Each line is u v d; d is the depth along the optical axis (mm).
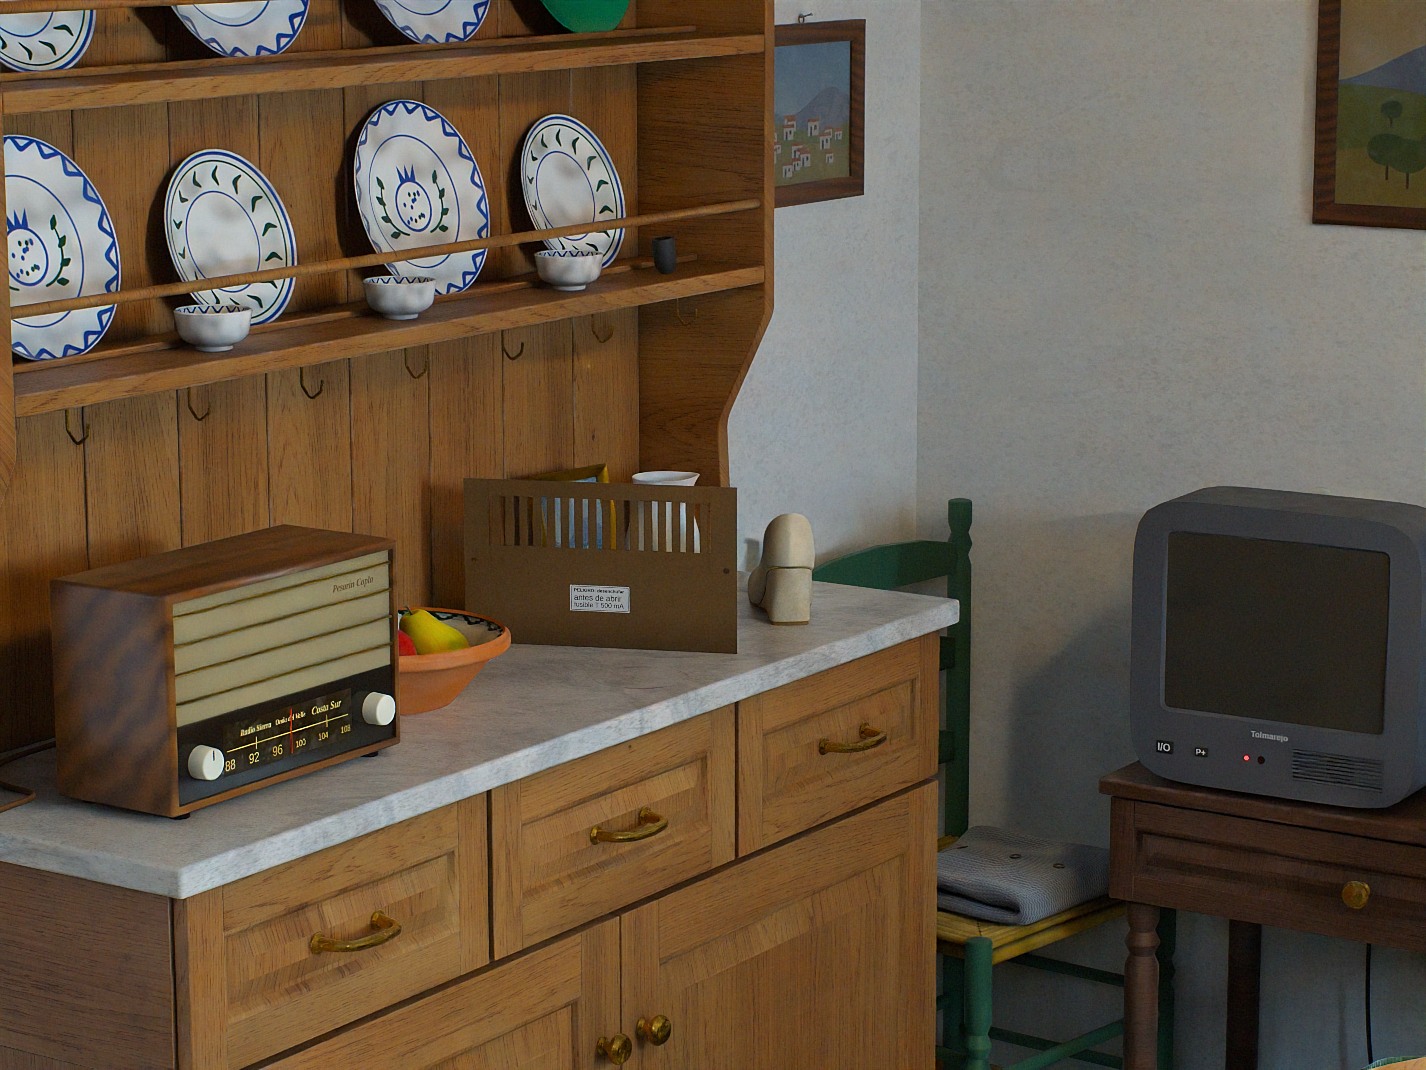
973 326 5081
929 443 5154
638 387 4528
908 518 5169
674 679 3957
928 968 4447
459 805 3586
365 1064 3501
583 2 4270
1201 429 4904
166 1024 3287
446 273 4080
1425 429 4718
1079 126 4934
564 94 4328
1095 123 4919
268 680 3459
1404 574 4309
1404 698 4335
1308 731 4411
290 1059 3402
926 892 4422
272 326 3781
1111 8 4877
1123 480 4985
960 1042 5166
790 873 4143
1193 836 4513
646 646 4104
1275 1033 4989
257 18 3771
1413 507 4413
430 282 3866
